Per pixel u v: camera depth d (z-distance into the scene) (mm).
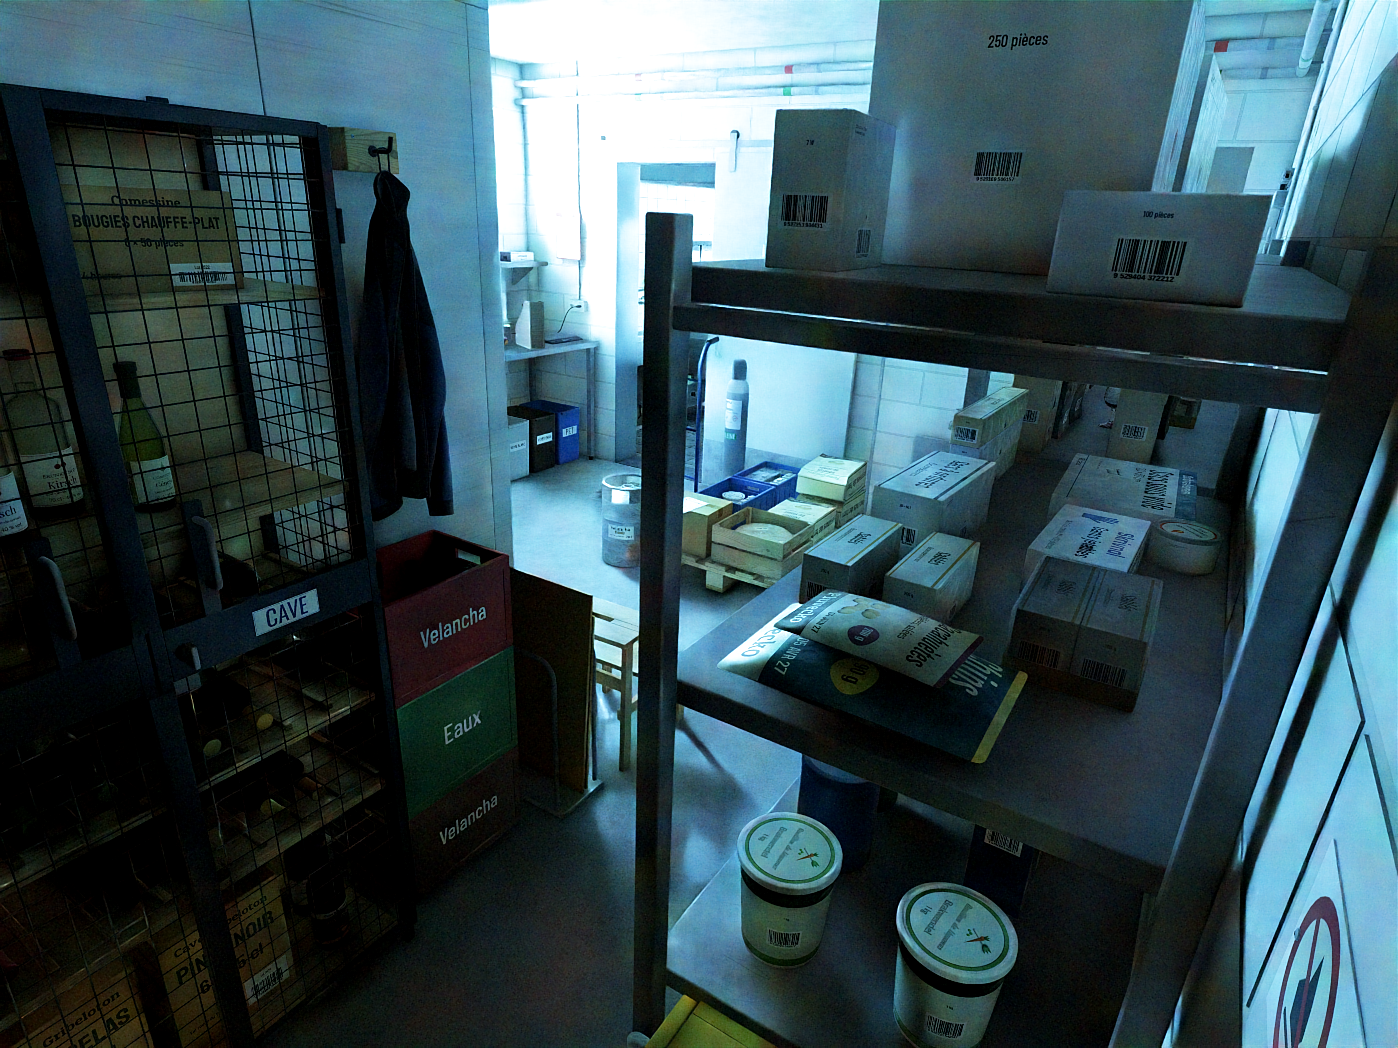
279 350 1852
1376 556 426
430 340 1979
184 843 1485
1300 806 443
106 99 1136
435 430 2057
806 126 633
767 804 2655
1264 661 502
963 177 752
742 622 938
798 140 639
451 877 2312
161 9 1511
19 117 1057
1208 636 955
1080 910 1073
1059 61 688
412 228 2072
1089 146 695
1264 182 3625
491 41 4837
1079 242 528
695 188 7625
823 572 940
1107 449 1617
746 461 5449
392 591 2254
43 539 1194
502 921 2177
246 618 1492
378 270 1933
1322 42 3334
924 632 757
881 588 1037
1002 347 532
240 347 1738
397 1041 1855
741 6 3756
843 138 623
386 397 1946
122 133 1486
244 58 1650
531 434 5706
